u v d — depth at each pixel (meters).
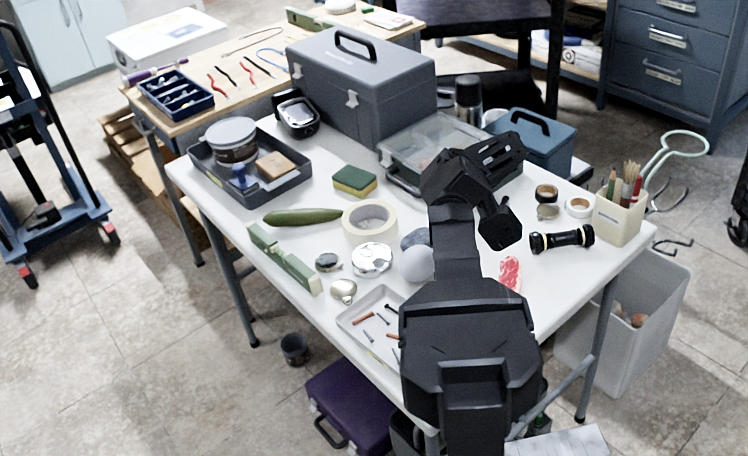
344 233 1.158
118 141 2.623
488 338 0.412
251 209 1.265
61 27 3.494
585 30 2.933
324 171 1.364
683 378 1.634
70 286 2.196
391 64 1.355
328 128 1.516
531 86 2.688
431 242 0.584
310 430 1.632
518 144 0.758
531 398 0.397
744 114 2.707
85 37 3.618
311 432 1.627
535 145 1.497
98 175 2.817
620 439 1.512
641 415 1.560
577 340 1.613
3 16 3.671
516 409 0.403
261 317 1.989
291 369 1.807
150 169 2.201
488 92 2.678
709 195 2.262
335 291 1.043
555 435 0.794
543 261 1.069
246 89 1.613
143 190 2.670
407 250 1.043
